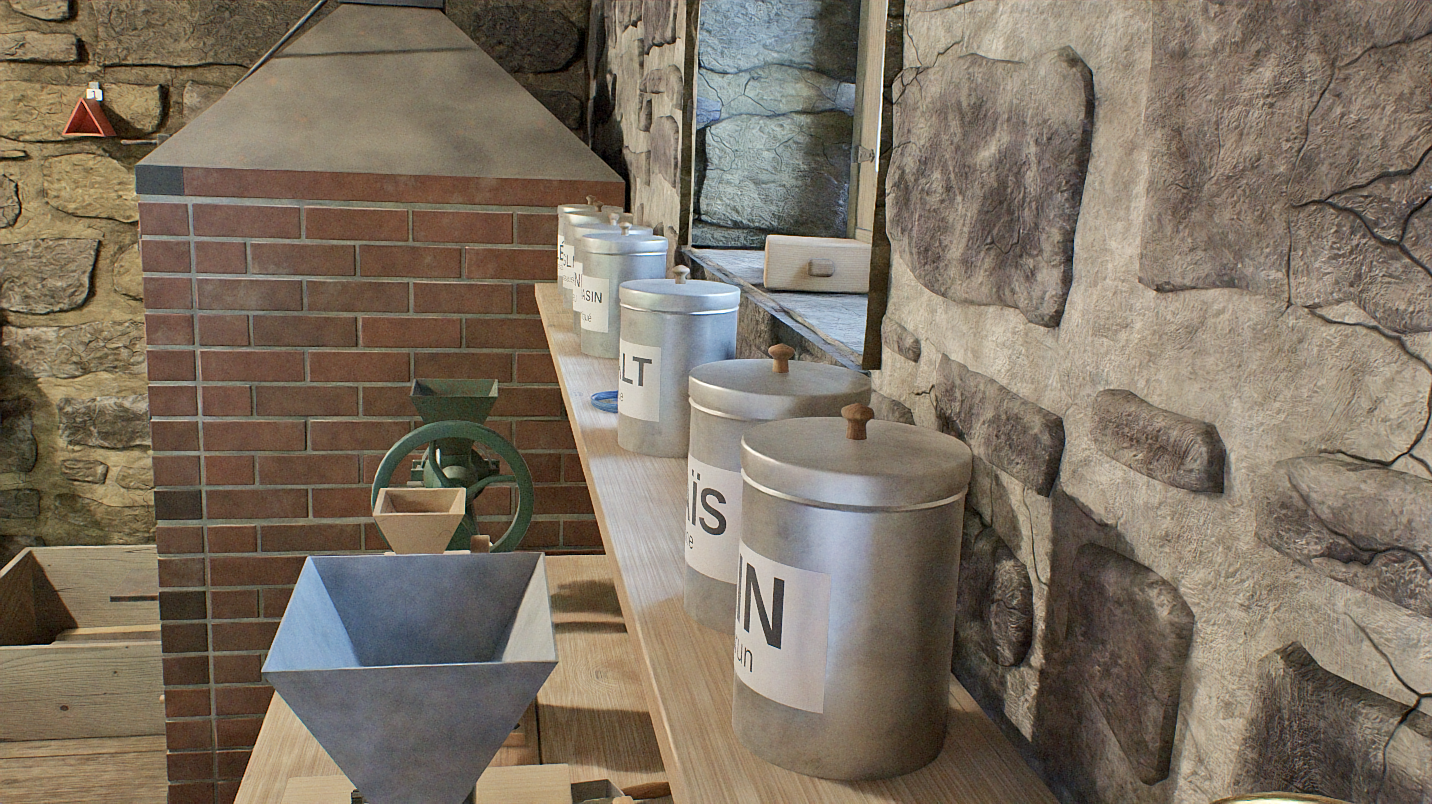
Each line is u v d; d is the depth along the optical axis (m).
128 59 3.748
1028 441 0.746
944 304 0.904
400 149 2.755
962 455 0.693
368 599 1.289
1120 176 0.652
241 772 2.915
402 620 1.292
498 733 1.096
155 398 2.708
